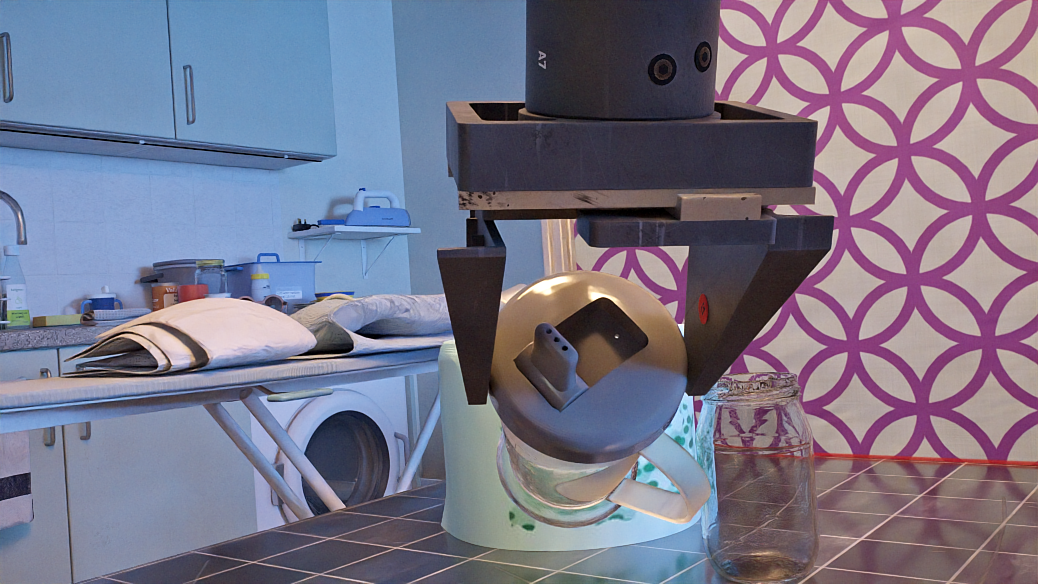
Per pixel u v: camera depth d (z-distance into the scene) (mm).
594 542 691
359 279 3635
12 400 870
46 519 2081
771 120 265
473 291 276
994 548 625
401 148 3858
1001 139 889
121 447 2227
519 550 702
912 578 574
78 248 2764
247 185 3245
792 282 287
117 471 2216
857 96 968
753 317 303
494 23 3548
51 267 2698
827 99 987
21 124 2367
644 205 263
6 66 2327
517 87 3493
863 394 974
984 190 899
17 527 2031
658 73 256
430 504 890
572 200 260
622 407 326
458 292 275
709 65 267
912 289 942
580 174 258
